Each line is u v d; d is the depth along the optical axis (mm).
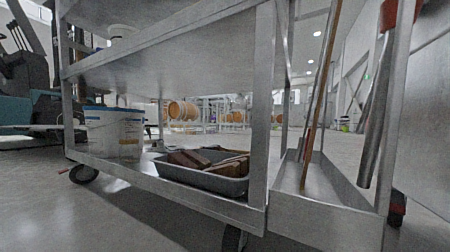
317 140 2848
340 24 10120
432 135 294
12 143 1623
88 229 384
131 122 625
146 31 311
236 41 283
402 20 146
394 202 403
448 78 270
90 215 441
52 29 2049
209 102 14621
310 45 12879
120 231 380
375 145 300
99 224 404
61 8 571
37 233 366
